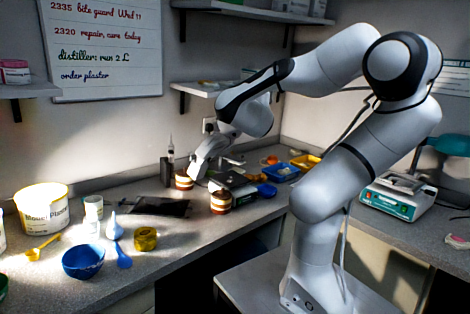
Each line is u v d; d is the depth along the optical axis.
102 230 1.125
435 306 1.444
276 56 1.940
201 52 1.545
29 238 1.062
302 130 2.087
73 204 1.272
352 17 1.719
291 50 2.022
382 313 0.868
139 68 1.339
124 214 1.229
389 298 1.340
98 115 1.294
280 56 1.966
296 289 0.836
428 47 0.563
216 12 1.460
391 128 0.616
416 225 1.327
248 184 1.419
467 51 1.406
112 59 1.252
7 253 0.991
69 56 1.148
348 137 0.697
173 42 1.424
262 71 0.773
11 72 0.889
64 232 1.101
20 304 0.823
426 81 0.600
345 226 0.810
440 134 1.532
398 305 1.319
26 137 1.147
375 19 1.639
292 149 2.051
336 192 0.683
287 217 1.517
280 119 2.177
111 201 1.313
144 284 0.943
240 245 1.496
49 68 1.118
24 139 1.144
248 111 0.832
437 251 1.170
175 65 1.467
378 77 0.572
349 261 1.440
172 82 1.478
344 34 0.662
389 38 0.554
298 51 1.995
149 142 1.500
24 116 1.122
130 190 1.413
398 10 1.560
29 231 1.071
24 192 1.088
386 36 0.561
